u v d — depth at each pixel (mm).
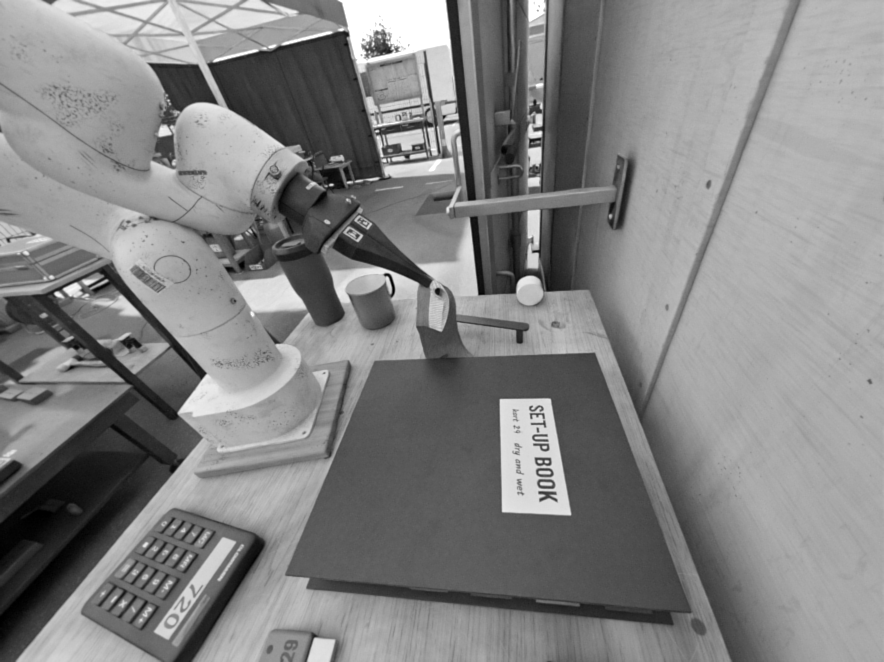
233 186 309
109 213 339
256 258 3440
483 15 569
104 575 336
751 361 274
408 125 6652
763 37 242
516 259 1152
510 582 245
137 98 248
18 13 202
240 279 3183
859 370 188
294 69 5229
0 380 2335
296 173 333
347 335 621
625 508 273
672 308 392
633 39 509
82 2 2828
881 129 174
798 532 233
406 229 3623
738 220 285
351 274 2883
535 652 245
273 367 406
